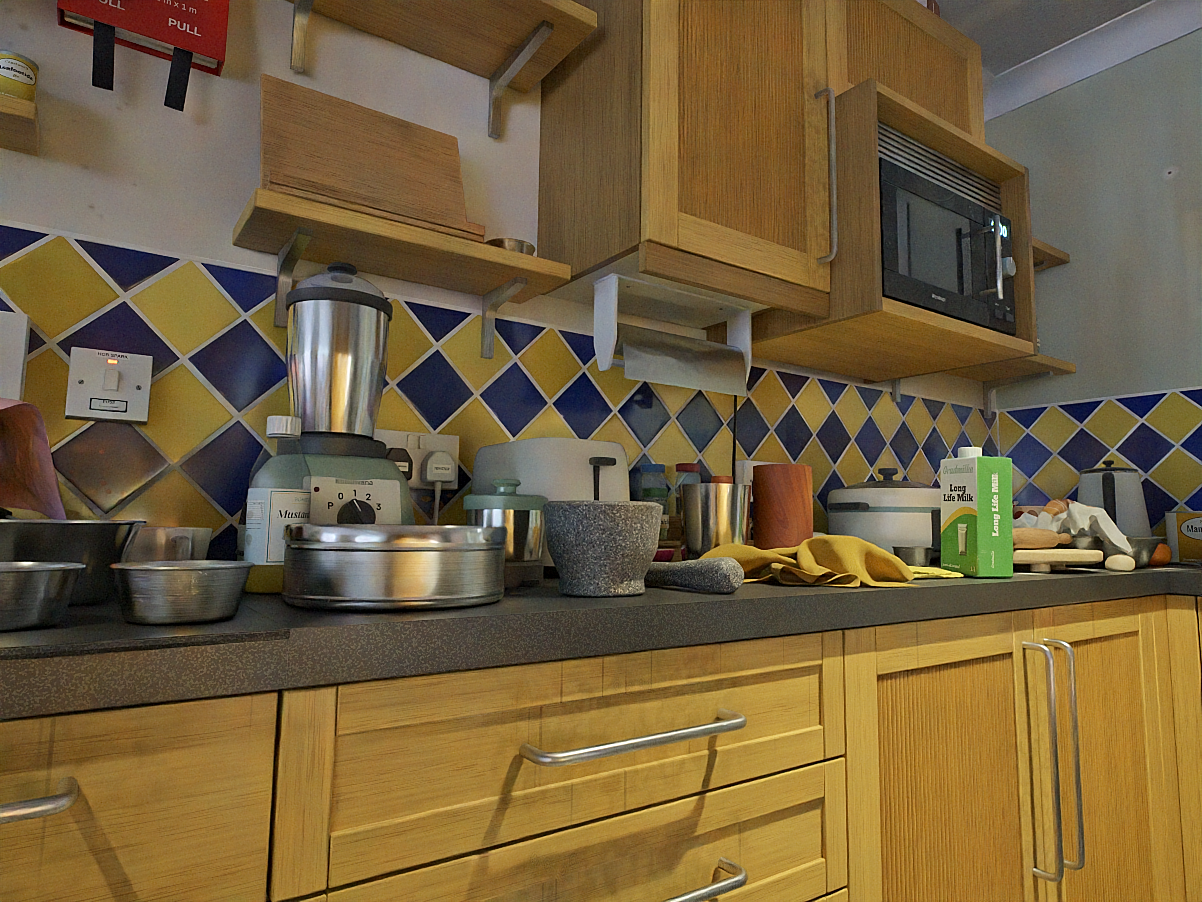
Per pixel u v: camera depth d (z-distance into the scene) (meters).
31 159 0.945
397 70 1.241
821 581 0.928
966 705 0.991
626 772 0.663
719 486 1.142
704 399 1.573
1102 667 1.229
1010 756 1.042
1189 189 1.919
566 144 1.309
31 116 0.859
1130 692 1.280
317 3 1.147
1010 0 1.952
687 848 0.701
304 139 1.058
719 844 0.724
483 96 1.332
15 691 0.416
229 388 1.048
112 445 0.963
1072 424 2.098
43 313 0.933
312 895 0.511
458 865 0.567
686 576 0.826
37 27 0.960
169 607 0.504
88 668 0.436
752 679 0.768
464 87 1.312
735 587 0.791
